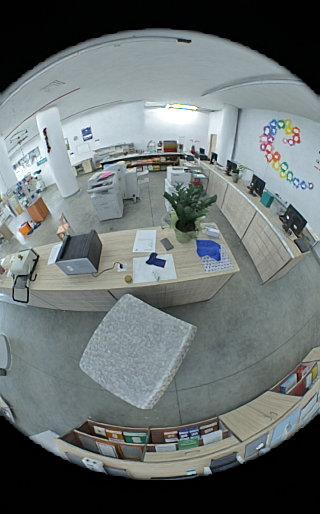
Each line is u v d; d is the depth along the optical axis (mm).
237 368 1113
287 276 1882
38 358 1063
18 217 2843
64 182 3735
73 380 1000
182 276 1035
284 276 1894
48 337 1363
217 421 576
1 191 1738
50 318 1580
